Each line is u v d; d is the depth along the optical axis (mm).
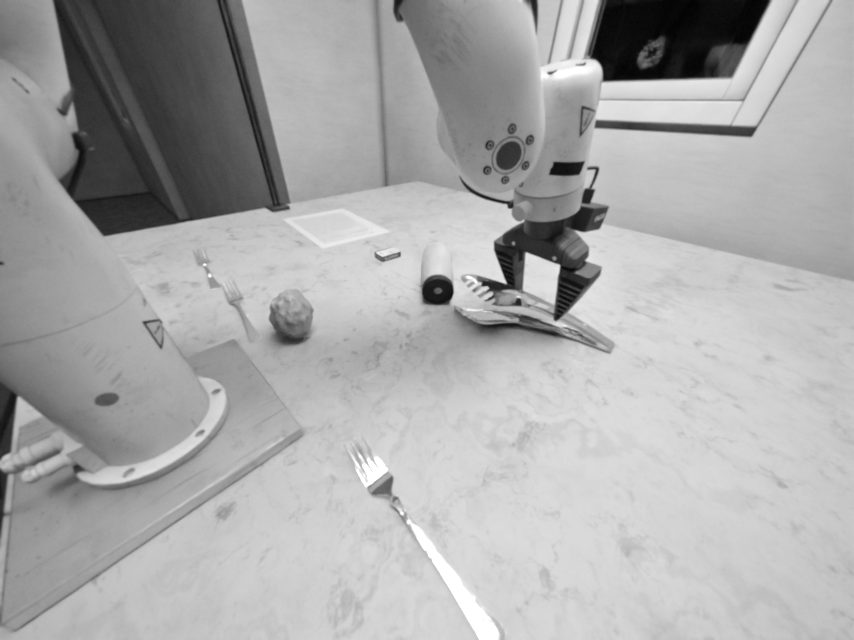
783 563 237
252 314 499
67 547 222
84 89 3767
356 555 235
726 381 400
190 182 2813
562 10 894
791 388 392
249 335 449
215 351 401
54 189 173
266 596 214
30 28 199
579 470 295
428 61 191
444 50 184
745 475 295
